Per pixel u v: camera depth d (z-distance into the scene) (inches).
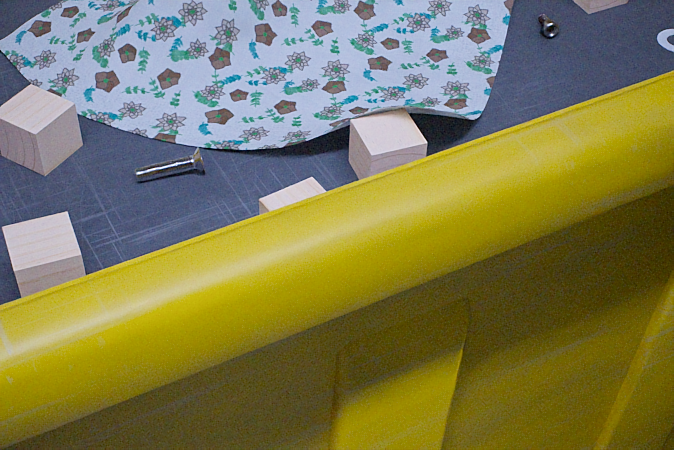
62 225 20.36
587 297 19.50
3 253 21.45
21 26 26.39
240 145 23.54
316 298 13.63
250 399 16.40
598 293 19.60
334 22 26.41
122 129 24.02
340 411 17.67
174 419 15.78
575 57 26.25
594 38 26.80
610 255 18.76
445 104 24.73
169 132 23.98
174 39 24.99
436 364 18.02
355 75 25.51
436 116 24.62
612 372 22.60
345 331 16.33
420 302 16.79
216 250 13.08
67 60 25.46
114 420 15.05
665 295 20.90
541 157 14.39
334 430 18.21
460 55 26.14
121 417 15.08
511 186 14.23
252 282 12.99
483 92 25.08
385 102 24.81
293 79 25.36
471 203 14.03
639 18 27.43
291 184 22.98
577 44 26.62
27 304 12.48
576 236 17.69
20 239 20.09
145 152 23.58
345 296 13.90
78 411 12.87
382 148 22.04
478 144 14.65
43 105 22.77
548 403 22.13
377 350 16.88
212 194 22.72
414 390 18.30
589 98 25.18
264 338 13.67
